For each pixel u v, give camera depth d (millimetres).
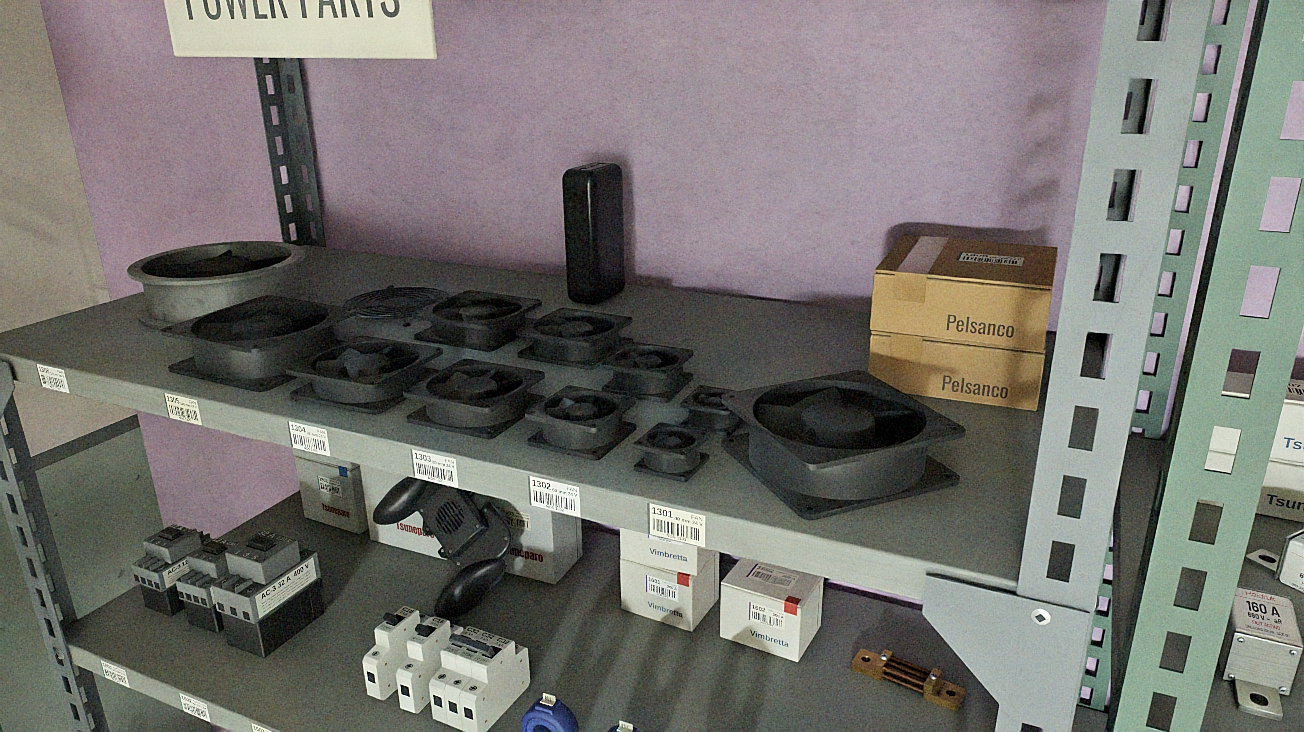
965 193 875
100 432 1525
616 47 979
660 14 946
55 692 1520
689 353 759
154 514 1641
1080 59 797
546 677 930
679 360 744
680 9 935
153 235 1406
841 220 936
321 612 1029
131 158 1370
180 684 927
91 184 1430
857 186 917
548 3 996
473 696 837
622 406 658
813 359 813
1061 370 443
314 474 1194
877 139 894
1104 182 408
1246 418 415
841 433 592
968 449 643
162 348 861
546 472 618
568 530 1093
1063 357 440
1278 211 772
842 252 946
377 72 1124
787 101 919
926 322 712
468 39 1054
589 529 1197
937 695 887
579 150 1039
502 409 682
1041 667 497
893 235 918
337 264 1148
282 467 1458
